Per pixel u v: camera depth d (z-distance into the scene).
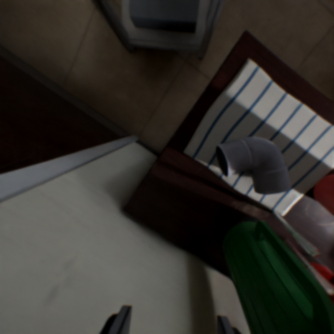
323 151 0.376
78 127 0.771
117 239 0.376
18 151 0.423
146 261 0.374
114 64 1.109
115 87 1.148
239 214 0.431
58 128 0.647
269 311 0.238
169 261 0.416
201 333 0.317
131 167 0.752
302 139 0.371
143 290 0.315
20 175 0.348
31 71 1.054
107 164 0.640
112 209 0.449
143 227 0.464
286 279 0.261
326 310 0.190
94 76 1.135
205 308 0.366
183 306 0.338
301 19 1.003
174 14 0.813
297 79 0.341
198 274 0.439
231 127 0.372
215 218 0.437
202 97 0.358
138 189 0.425
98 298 0.262
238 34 1.032
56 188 0.393
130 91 1.150
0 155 0.382
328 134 0.366
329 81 1.080
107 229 0.383
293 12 0.996
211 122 0.371
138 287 0.314
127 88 1.146
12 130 0.478
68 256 0.286
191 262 0.462
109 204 0.458
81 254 0.301
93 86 1.153
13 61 1.005
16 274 0.232
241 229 0.387
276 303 0.238
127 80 1.132
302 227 0.432
